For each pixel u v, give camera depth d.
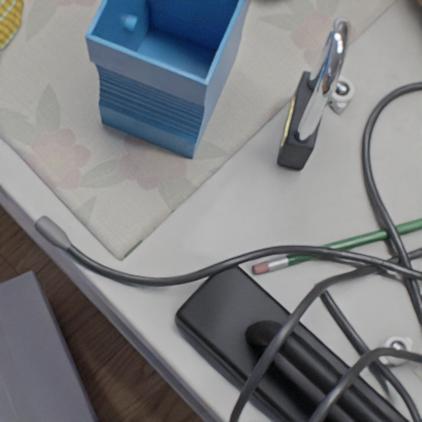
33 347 1.213
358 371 0.454
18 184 0.550
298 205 0.552
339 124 0.569
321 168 0.560
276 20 0.586
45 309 1.229
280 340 0.455
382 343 0.524
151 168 0.554
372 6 0.591
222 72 0.507
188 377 0.521
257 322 0.499
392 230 0.536
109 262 0.538
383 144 0.566
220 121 0.565
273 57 0.578
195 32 0.563
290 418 0.495
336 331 0.531
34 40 0.576
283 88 0.573
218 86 0.520
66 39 0.577
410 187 0.558
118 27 0.499
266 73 0.575
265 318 0.509
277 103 0.569
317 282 0.533
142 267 0.538
